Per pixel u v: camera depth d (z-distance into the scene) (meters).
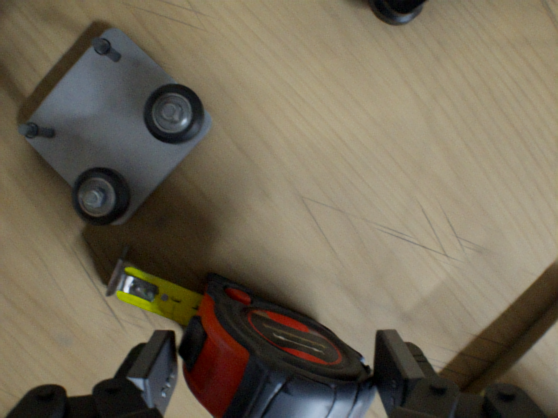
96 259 0.192
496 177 0.195
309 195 0.192
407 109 0.190
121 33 0.175
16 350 0.195
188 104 0.164
